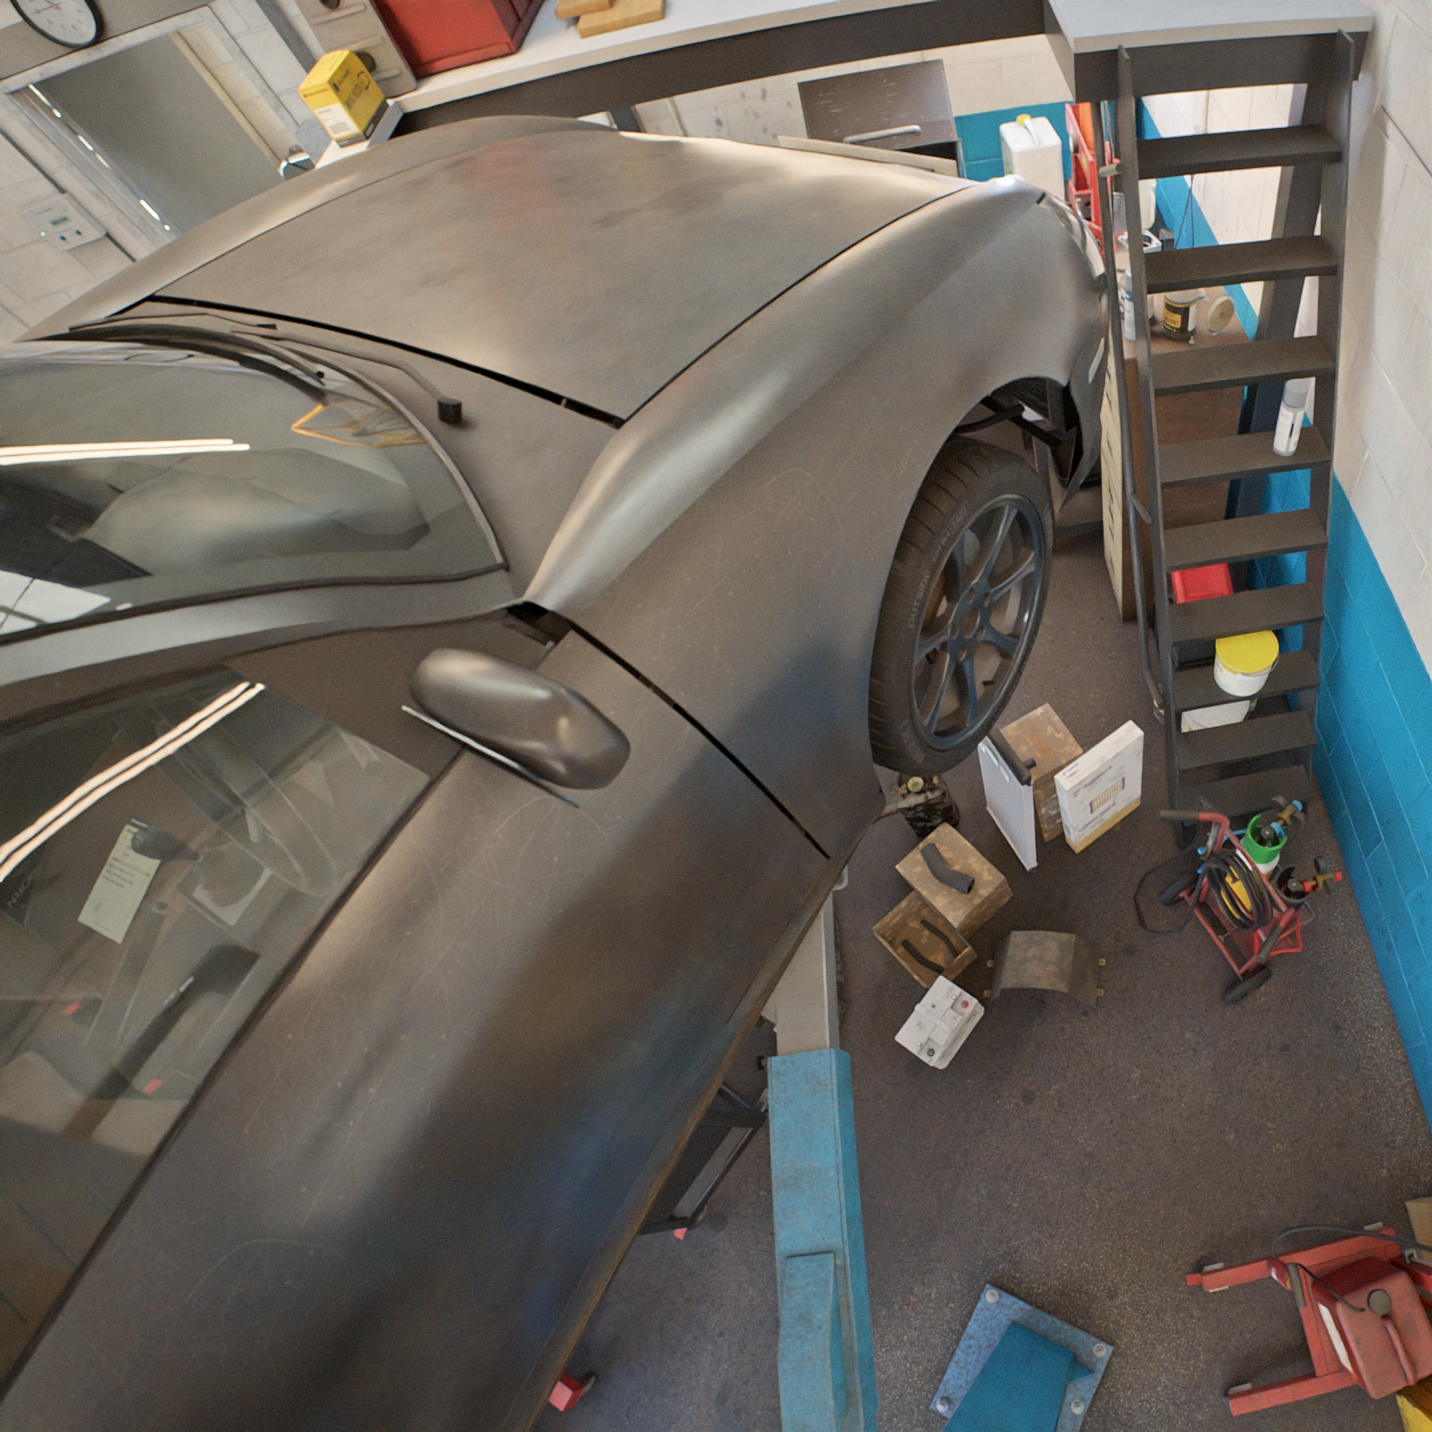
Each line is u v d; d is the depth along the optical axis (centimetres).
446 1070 65.2
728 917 98.1
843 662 97.6
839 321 90.1
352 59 144.4
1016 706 340.7
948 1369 242.1
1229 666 248.9
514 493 77.3
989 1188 266.1
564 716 50.4
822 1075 125.0
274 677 52.7
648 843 79.3
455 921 63.7
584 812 71.6
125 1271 47.6
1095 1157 269.6
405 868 60.5
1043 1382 202.6
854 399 87.6
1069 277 117.5
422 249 108.0
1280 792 298.1
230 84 413.1
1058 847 315.0
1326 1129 271.5
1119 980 293.8
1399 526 209.2
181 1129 50.3
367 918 58.7
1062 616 359.0
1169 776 302.3
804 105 294.6
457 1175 68.8
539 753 50.1
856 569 92.9
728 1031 111.3
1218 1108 275.3
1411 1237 256.7
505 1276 79.6
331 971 57.1
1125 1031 286.5
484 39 158.3
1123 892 307.2
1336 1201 262.1
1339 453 235.2
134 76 277.6
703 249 105.7
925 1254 257.9
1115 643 352.6
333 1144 57.8
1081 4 158.1
